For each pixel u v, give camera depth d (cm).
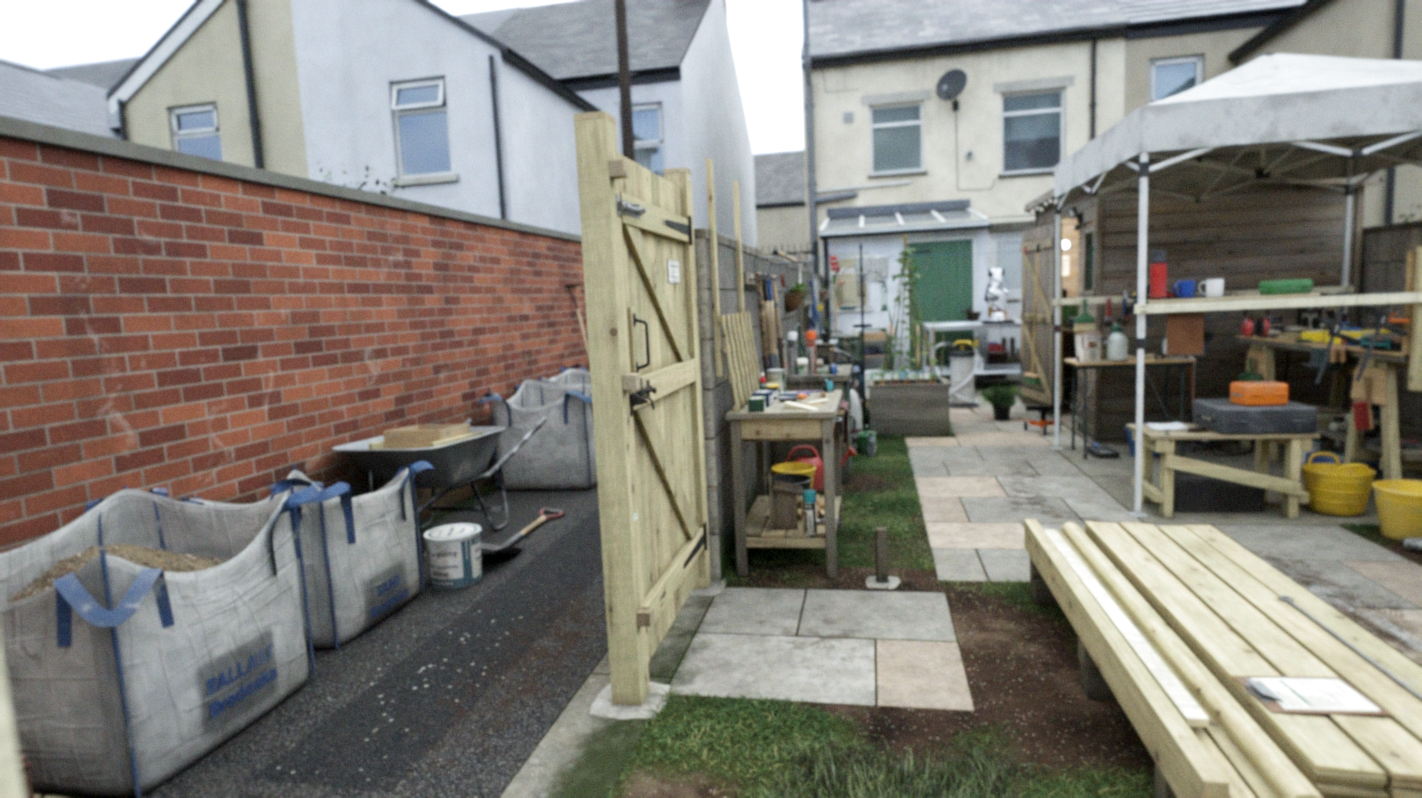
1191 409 629.8
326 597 308.3
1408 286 405.1
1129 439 594.1
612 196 238.0
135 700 216.4
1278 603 246.5
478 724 250.2
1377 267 578.6
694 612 332.8
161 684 222.7
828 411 354.8
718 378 372.4
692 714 249.6
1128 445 632.2
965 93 1292.1
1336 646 216.3
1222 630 227.8
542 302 690.7
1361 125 394.6
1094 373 649.8
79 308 286.4
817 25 1431.1
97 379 292.5
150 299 314.8
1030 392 844.7
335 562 310.2
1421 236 531.7
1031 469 565.2
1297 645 216.7
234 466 354.2
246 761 235.3
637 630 253.0
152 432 314.3
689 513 330.0
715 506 363.2
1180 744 169.8
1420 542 361.3
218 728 240.4
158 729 221.6
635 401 250.5
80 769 216.8
